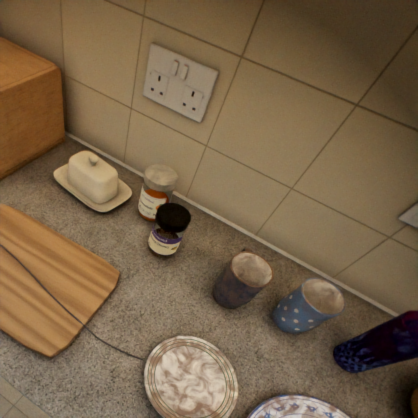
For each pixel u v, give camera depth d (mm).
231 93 502
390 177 457
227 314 560
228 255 638
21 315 489
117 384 467
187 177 668
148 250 617
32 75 588
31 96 605
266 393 490
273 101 476
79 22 566
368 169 466
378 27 362
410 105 392
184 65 503
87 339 499
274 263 643
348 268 599
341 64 402
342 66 403
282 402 466
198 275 600
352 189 498
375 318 600
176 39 493
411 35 352
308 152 497
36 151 706
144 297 557
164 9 474
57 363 472
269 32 421
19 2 607
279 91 462
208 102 529
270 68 449
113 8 515
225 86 500
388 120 414
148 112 613
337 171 492
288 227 612
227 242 658
